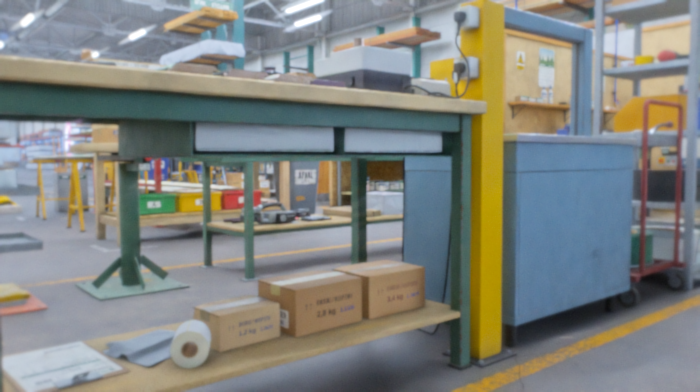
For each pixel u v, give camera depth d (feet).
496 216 6.758
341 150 5.451
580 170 7.796
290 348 5.196
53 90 3.749
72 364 4.782
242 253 14.560
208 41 48.521
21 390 4.248
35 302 9.450
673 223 11.952
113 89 3.986
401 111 5.735
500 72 6.688
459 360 6.448
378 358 6.829
